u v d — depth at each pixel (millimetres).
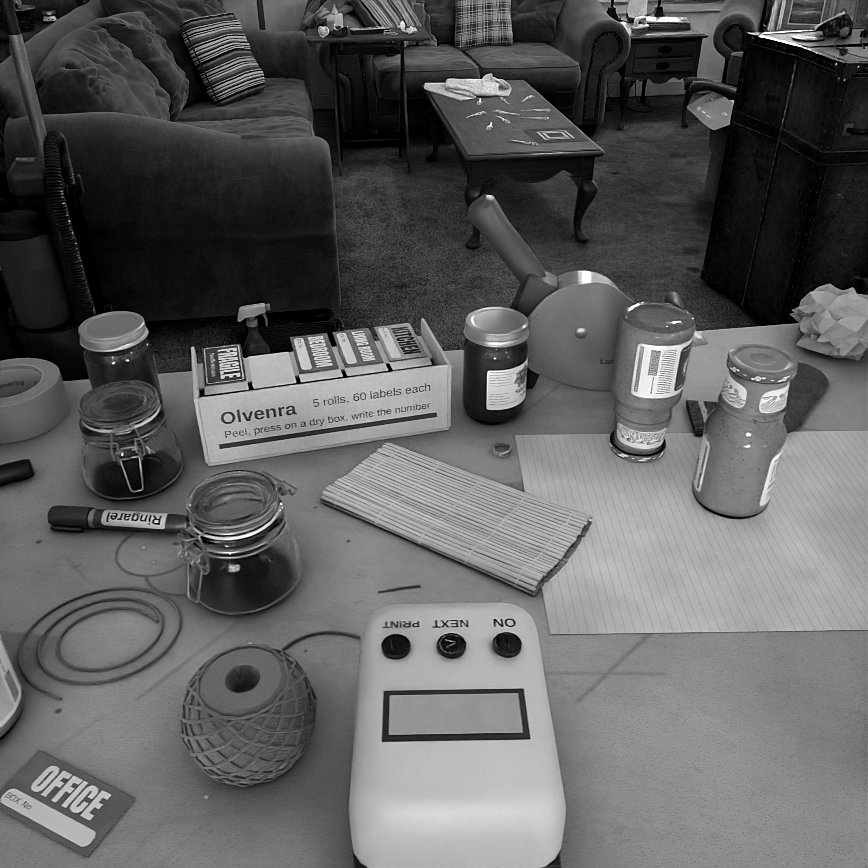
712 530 802
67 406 983
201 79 3640
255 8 5096
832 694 641
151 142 2307
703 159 4460
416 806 449
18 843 545
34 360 994
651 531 801
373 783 459
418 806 449
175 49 3535
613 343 976
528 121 3595
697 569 757
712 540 790
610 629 697
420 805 450
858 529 802
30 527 811
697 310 2910
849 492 850
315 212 2449
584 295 946
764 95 2599
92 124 2291
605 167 4345
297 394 874
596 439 932
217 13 3875
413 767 465
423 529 791
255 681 584
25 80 1897
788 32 2641
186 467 893
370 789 458
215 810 564
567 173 4259
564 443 926
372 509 815
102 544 790
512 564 747
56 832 550
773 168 2611
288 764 571
